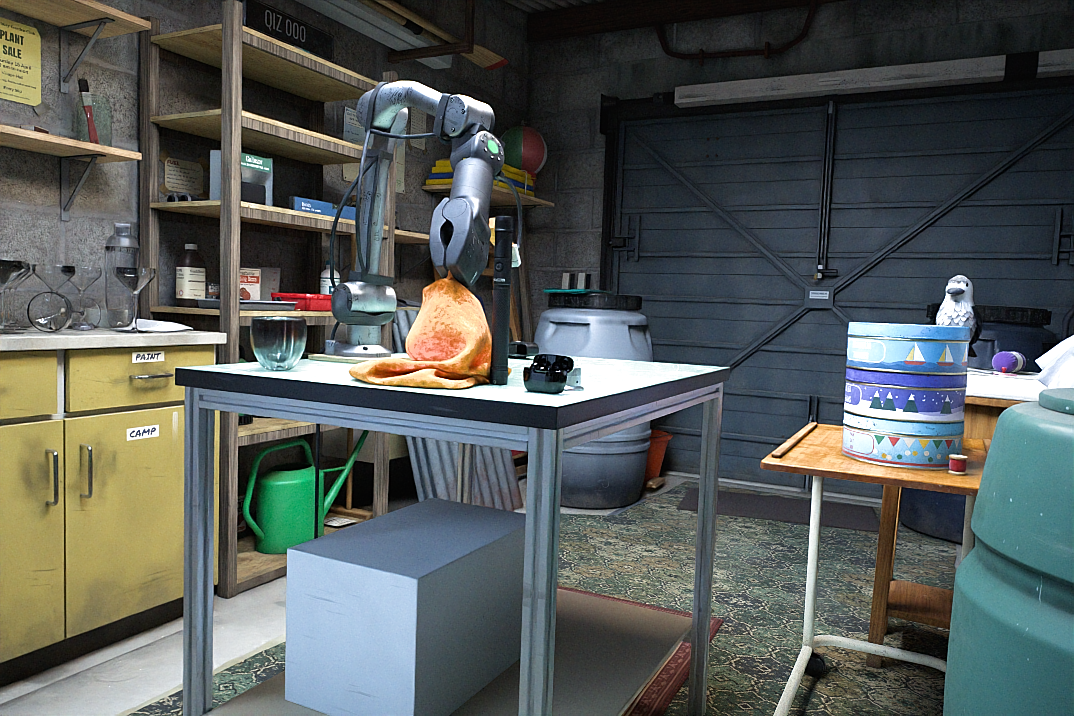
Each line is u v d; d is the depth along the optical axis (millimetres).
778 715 1594
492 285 4427
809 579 1926
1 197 2105
